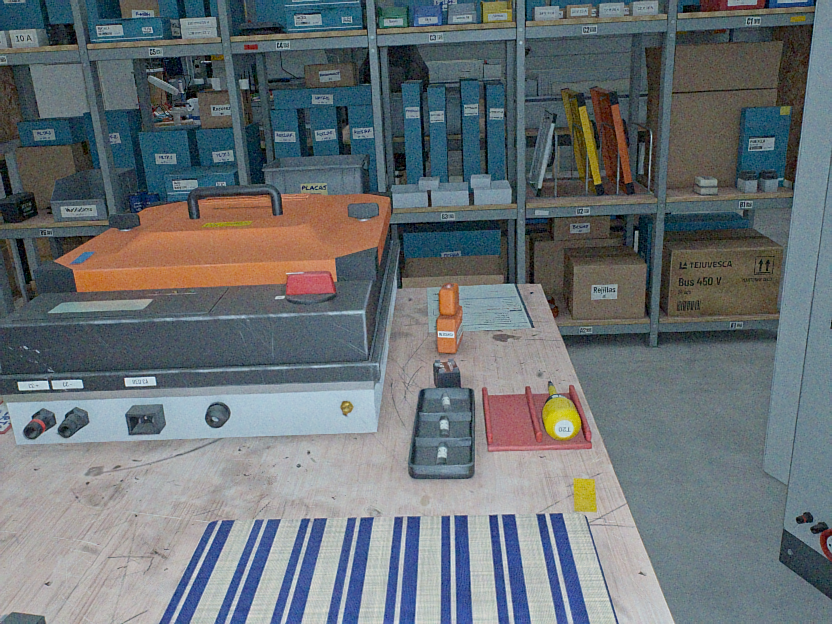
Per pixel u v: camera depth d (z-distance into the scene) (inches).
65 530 26.03
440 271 130.36
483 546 23.97
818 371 63.02
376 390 32.41
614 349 120.51
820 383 63.03
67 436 30.47
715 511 78.65
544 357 38.17
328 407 31.26
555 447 29.44
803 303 63.42
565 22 105.19
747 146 114.15
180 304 31.55
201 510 26.78
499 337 41.05
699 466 86.93
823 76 58.15
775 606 65.34
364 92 122.82
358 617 21.24
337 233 38.20
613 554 23.43
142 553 24.61
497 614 21.09
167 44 107.84
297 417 31.44
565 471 28.04
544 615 20.97
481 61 210.08
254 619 21.37
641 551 23.50
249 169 115.49
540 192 117.38
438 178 117.07
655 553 72.76
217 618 21.48
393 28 105.99
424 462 28.84
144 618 21.74
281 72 348.42
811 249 61.78
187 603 22.13
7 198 117.78
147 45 107.98
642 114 135.64
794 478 67.38
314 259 33.71
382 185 113.50
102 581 23.38
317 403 31.21
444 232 129.83
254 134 128.49
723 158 117.41
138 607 22.19
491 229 129.74
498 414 32.08
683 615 64.85
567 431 29.40
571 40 268.62
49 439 31.98
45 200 127.73
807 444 65.37
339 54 409.28
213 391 31.00
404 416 32.83
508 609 21.26
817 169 60.01
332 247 35.55
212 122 123.14
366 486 27.73
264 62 127.33
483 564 23.14
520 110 109.23
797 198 62.26
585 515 25.40
